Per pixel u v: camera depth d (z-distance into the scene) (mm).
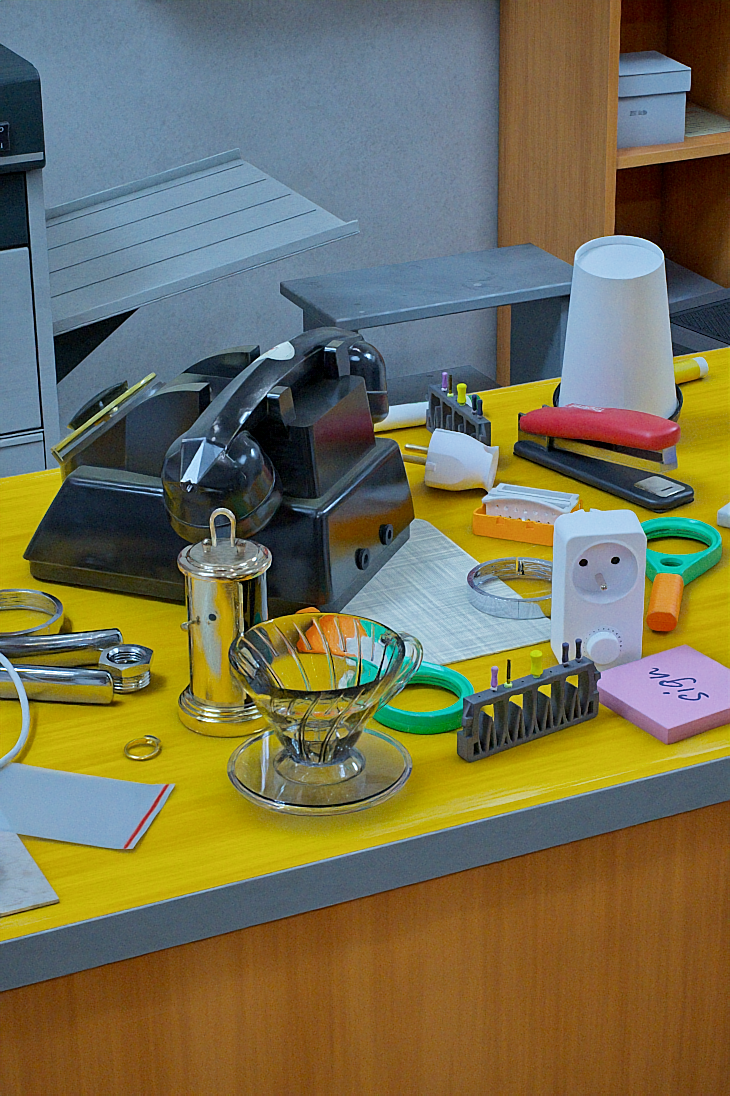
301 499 1491
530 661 1454
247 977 1273
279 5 3544
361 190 3713
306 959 1285
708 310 3391
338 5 3584
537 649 1468
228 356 1567
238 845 1266
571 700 1374
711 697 1387
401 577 1560
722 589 1542
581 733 1372
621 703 1386
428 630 1489
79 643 1445
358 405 1542
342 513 1500
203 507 1434
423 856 1278
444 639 1478
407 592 1539
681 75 3525
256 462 1441
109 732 1379
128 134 3518
